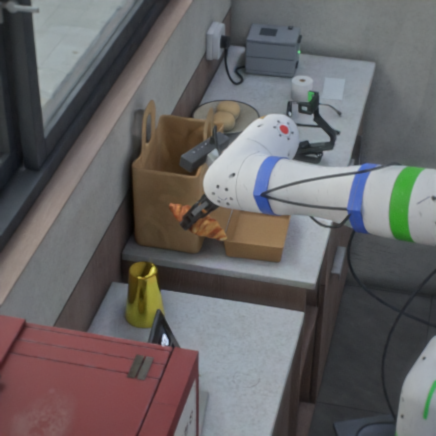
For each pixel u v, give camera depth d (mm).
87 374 1425
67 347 1468
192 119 2693
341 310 3817
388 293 3896
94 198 2352
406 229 1800
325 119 3132
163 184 2517
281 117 2087
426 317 3793
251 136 2039
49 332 1490
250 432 2190
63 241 2194
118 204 2537
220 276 2581
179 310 2491
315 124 3108
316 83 3304
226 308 2498
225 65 3245
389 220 1808
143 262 2420
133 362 1443
